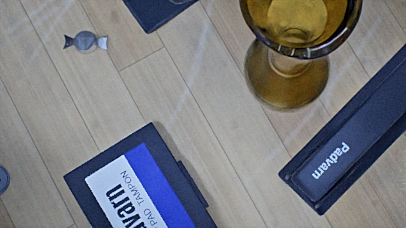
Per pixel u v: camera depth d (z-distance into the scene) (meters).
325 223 0.564
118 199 0.559
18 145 0.588
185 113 0.585
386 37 0.588
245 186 0.572
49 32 0.603
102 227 0.556
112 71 0.595
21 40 0.603
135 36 0.599
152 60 0.594
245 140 0.579
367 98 0.524
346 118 0.571
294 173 0.532
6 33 0.605
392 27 0.589
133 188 0.560
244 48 0.592
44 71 0.598
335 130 0.527
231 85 0.587
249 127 0.580
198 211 0.555
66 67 0.597
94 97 0.591
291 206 0.568
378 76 0.575
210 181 0.574
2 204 0.580
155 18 0.591
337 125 0.570
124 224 0.556
